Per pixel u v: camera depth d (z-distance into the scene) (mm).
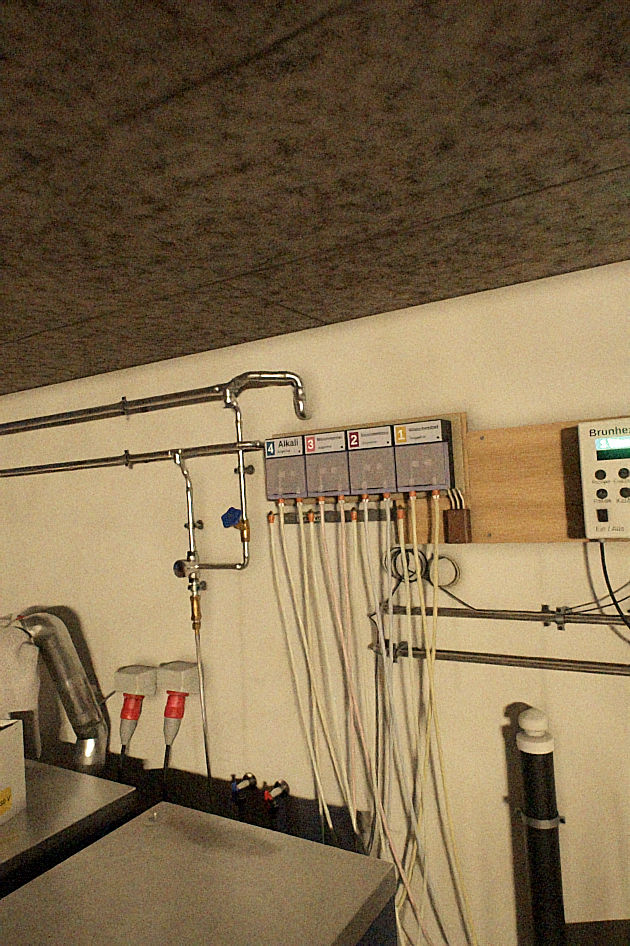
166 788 1999
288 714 1935
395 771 1754
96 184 968
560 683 1531
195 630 2057
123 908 1335
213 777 2087
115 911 1326
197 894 1367
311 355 1886
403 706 1741
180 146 878
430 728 1613
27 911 1344
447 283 1544
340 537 1839
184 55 700
